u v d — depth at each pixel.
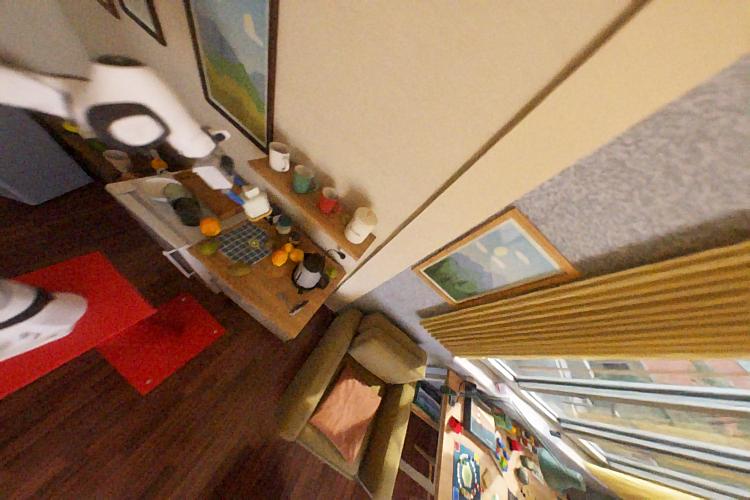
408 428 1.556
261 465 1.017
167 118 0.344
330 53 0.482
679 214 0.357
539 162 0.402
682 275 0.379
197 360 1.105
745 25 0.220
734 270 0.330
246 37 0.553
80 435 0.777
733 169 0.296
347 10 0.412
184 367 1.060
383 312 1.271
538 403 1.219
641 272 0.413
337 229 0.731
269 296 0.822
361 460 0.990
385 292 1.093
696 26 0.235
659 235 0.389
